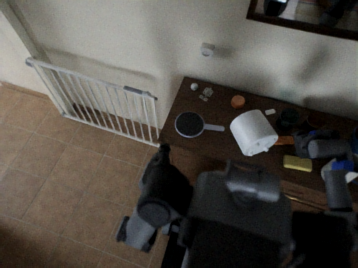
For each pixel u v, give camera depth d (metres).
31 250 1.936
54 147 2.329
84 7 1.449
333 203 0.941
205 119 1.468
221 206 0.698
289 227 0.691
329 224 0.670
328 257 0.656
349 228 0.784
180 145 1.389
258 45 1.281
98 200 2.106
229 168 0.646
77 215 2.051
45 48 1.890
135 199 2.110
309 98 1.460
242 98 1.494
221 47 1.363
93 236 1.978
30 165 2.248
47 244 1.954
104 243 1.955
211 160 1.412
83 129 2.418
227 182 0.647
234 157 1.357
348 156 0.967
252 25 1.204
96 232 1.992
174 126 1.445
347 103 1.406
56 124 2.442
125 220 0.896
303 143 1.103
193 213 0.691
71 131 2.407
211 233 0.652
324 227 0.673
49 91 2.109
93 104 2.365
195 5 1.215
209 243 0.637
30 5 1.580
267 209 0.702
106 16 1.448
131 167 2.240
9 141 2.356
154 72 1.706
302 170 1.326
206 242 0.638
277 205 0.711
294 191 1.408
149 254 1.921
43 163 2.257
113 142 2.355
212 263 0.612
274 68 1.365
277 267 0.616
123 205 2.089
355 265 1.909
